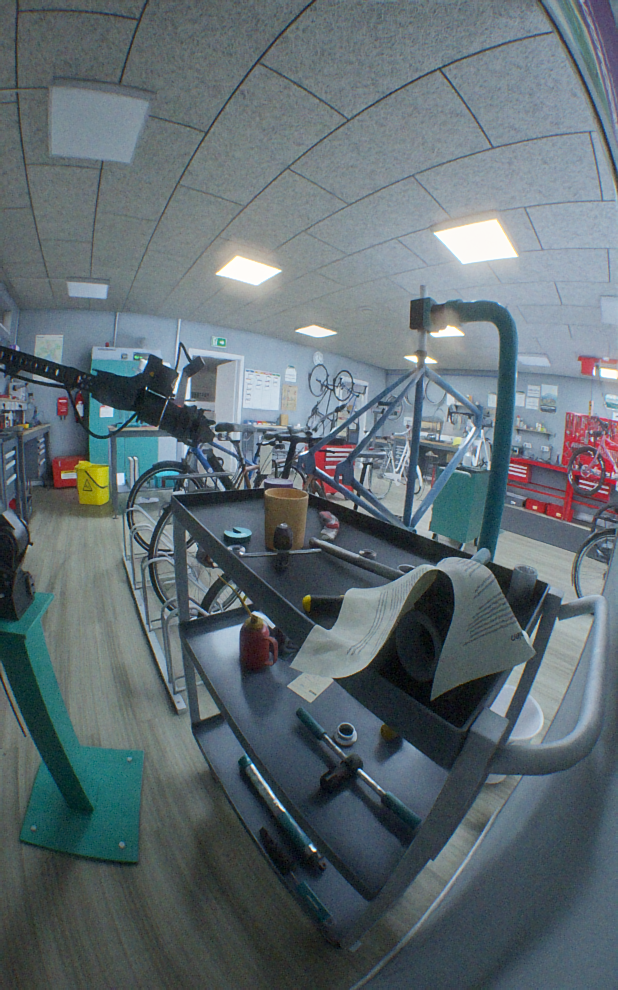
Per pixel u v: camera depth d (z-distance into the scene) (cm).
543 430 556.8
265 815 62.5
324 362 750.1
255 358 634.7
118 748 87.9
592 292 201.3
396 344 604.9
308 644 28.3
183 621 79.4
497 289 277.9
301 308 458.9
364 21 53.1
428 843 19.8
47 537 245.1
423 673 22.8
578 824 10.7
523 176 116.8
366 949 36.6
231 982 26.2
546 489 567.7
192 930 37.8
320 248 272.0
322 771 46.0
